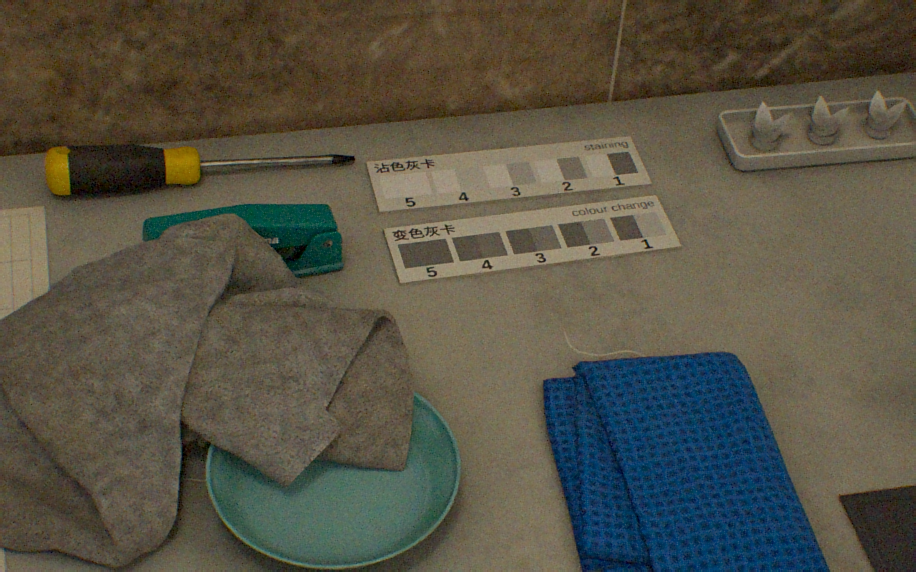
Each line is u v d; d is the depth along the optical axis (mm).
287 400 938
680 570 909
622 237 1124
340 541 920
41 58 1111
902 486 980
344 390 954
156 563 909
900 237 1143
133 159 1113
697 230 1137
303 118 1194
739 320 1074
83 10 1092
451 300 1073
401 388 970
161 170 1121
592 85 1232
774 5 1218
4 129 1145
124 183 1116
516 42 1188
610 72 1227
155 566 908
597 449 972
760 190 1172
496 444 985
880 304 1093
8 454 946
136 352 943
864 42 1263
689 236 1132
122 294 976
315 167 1162
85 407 932
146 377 932
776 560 916
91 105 1146
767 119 1200
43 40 1102
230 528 897
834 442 1002
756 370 1042
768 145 1193
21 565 904
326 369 951
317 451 931
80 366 940
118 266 1024
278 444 927
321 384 947
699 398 995
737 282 1101
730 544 919
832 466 988
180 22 1115
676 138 1210
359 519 932
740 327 1070
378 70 1179
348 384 956
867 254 1128
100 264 1037
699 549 916
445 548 927
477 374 1026
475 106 1222
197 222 1022
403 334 1048
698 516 930
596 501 942
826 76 1279
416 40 1167
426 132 1198
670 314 1075
